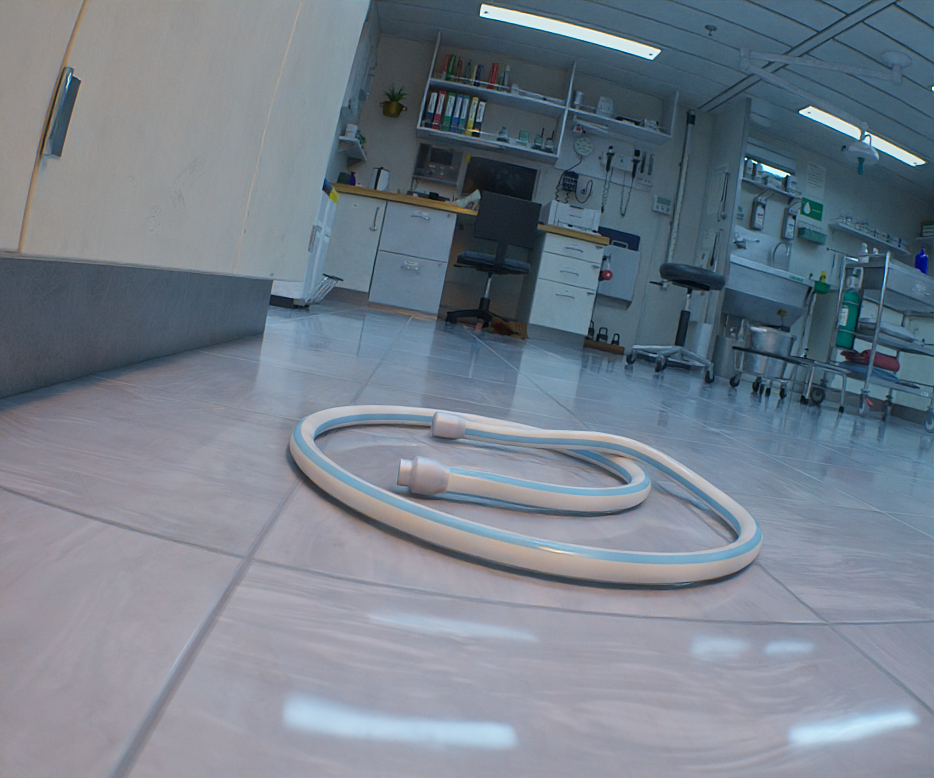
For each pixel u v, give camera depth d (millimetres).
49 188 322
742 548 363
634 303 4944
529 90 4667
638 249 4893
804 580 369
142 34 376
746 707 211
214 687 171
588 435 598
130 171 430
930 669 244
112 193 410
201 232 626
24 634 159
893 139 3978
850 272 3325
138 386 549
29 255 320
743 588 344
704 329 4409
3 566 191
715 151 4727
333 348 1222
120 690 153
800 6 2705
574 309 4235
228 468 386
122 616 192
